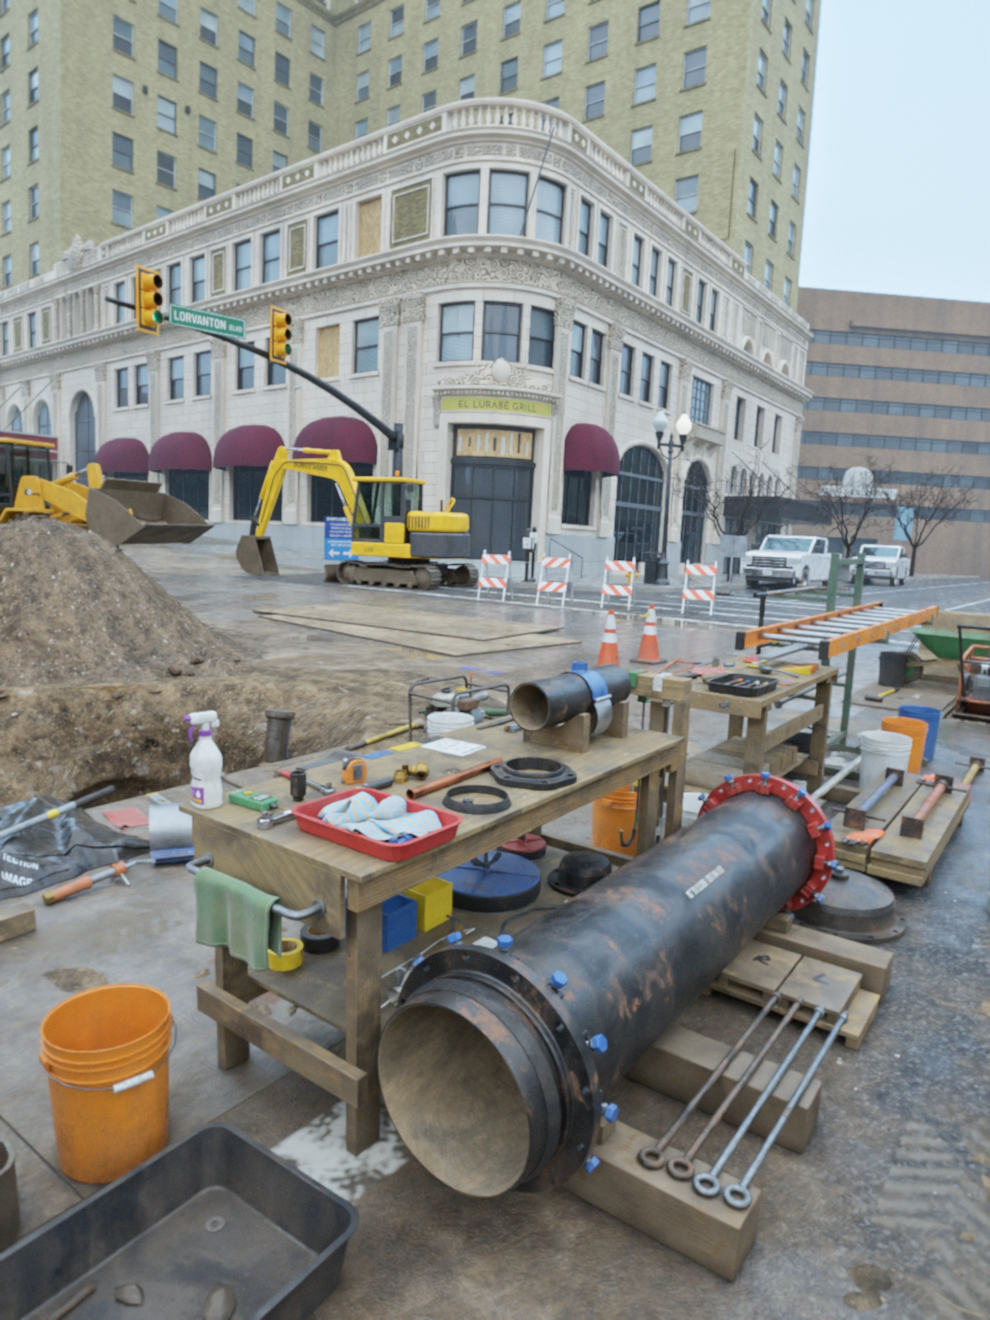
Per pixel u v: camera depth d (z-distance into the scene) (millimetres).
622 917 2243
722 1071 2256
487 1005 1789
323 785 2460
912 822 3935
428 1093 2021
